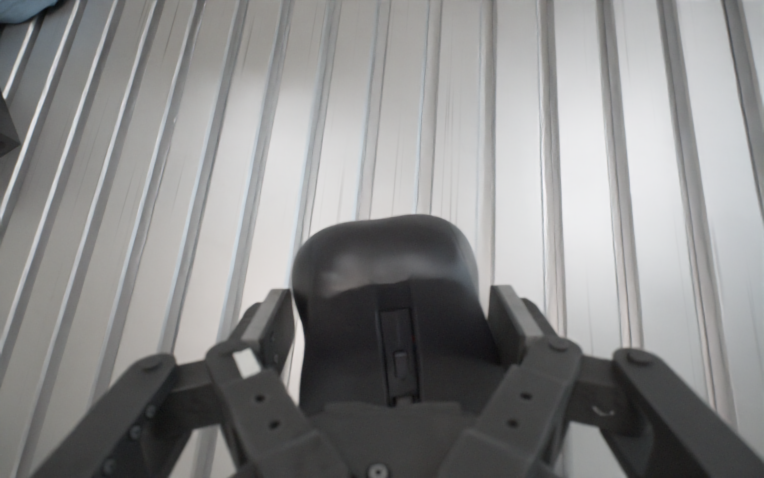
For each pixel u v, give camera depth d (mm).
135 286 248
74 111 297
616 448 106
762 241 204
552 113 248
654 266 208
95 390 235
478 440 74
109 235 262
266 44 288
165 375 106
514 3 267
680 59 240
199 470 218
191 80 289
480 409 146
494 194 232
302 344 223
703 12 245
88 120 292
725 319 197
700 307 211
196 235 266
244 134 269
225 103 294
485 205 243
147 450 108
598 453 189
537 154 235
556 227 229
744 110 237
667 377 99
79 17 333
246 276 240
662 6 264
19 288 261
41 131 306
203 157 270
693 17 245
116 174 275
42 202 277
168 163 271
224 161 265
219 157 267
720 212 211
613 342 201
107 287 251
